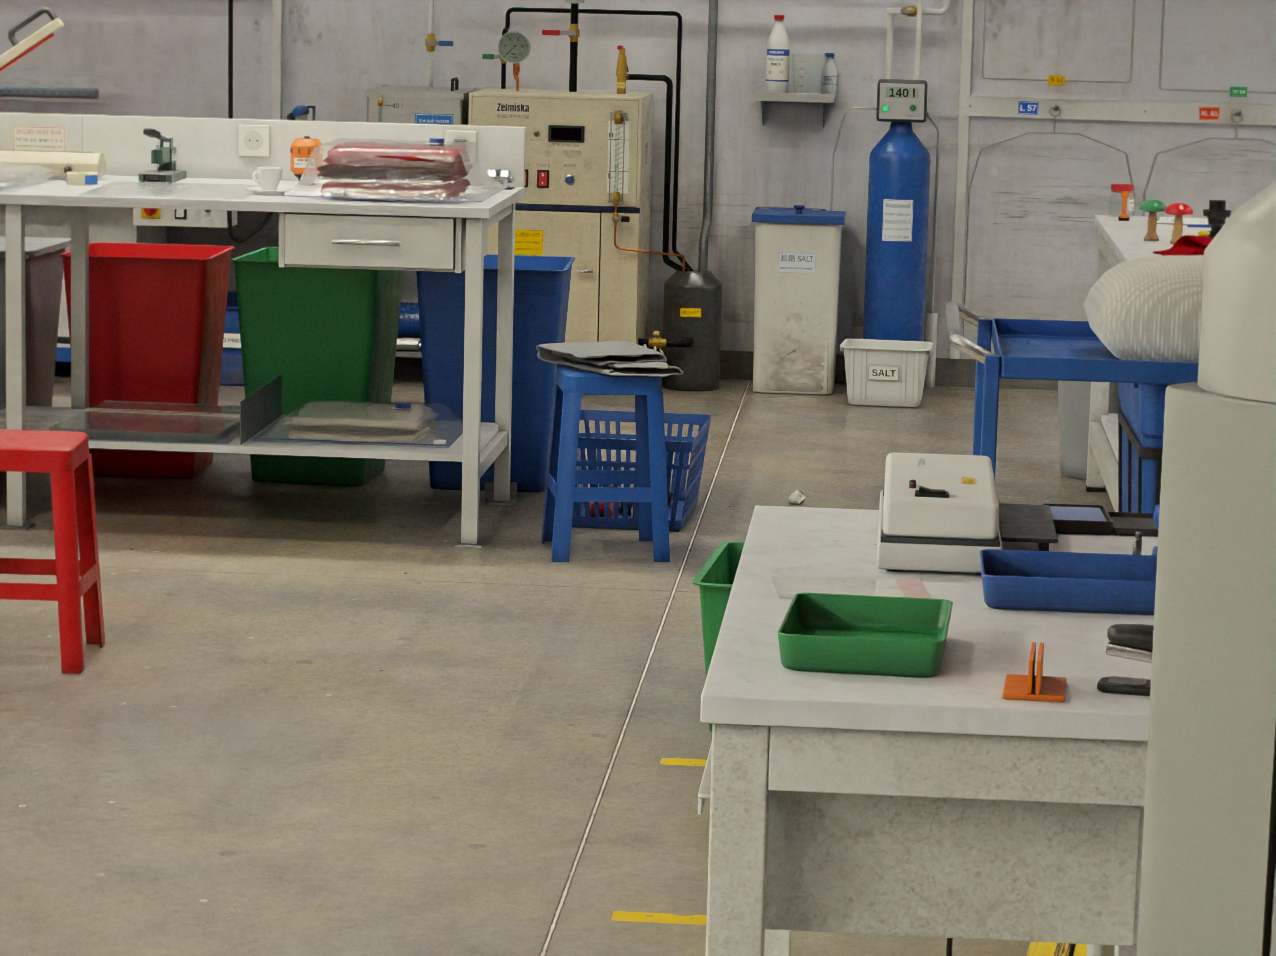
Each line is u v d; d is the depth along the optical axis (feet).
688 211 37.719
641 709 21.363
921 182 36.565
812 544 11.757
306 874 17.388
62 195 26.713
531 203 36.105
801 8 37.256
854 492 30.185
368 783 19.307
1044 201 37.371
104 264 29.570
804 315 36.625
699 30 37.388
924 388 37.566
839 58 37.309
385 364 30.237
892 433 33.968
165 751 19.941
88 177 27.794
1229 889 4.773
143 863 17.512
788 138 37.497
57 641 22.969
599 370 26.331
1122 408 21.616
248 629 23.533
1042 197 37.366
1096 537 12.042
